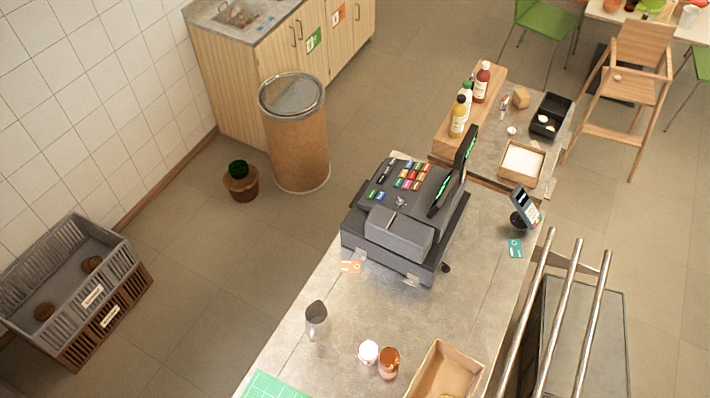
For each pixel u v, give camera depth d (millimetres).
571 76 4029
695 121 3683
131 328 2660
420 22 4536
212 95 3332
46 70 2278
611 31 4441
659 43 2952
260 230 3066
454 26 4494
